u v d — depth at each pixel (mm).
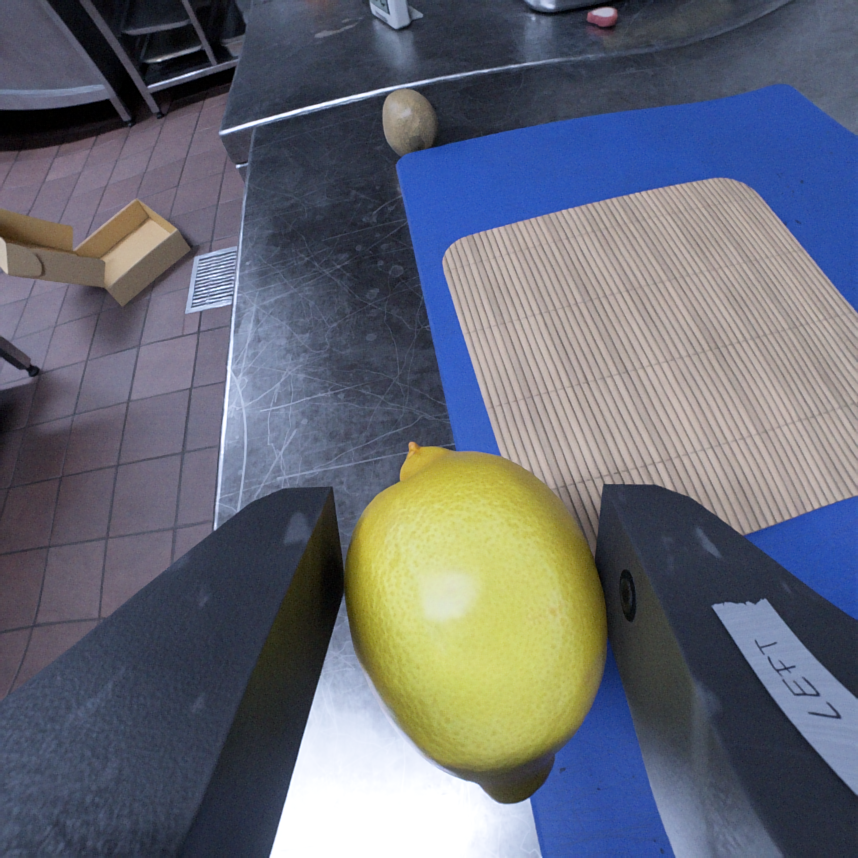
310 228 360
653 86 392
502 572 81
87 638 66
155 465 1330
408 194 334
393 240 341
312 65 489
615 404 236
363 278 328
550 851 161
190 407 1405
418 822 185
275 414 287
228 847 51
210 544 85
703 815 52
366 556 90
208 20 2237
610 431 230
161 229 1827
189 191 1921
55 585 1203
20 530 1296
